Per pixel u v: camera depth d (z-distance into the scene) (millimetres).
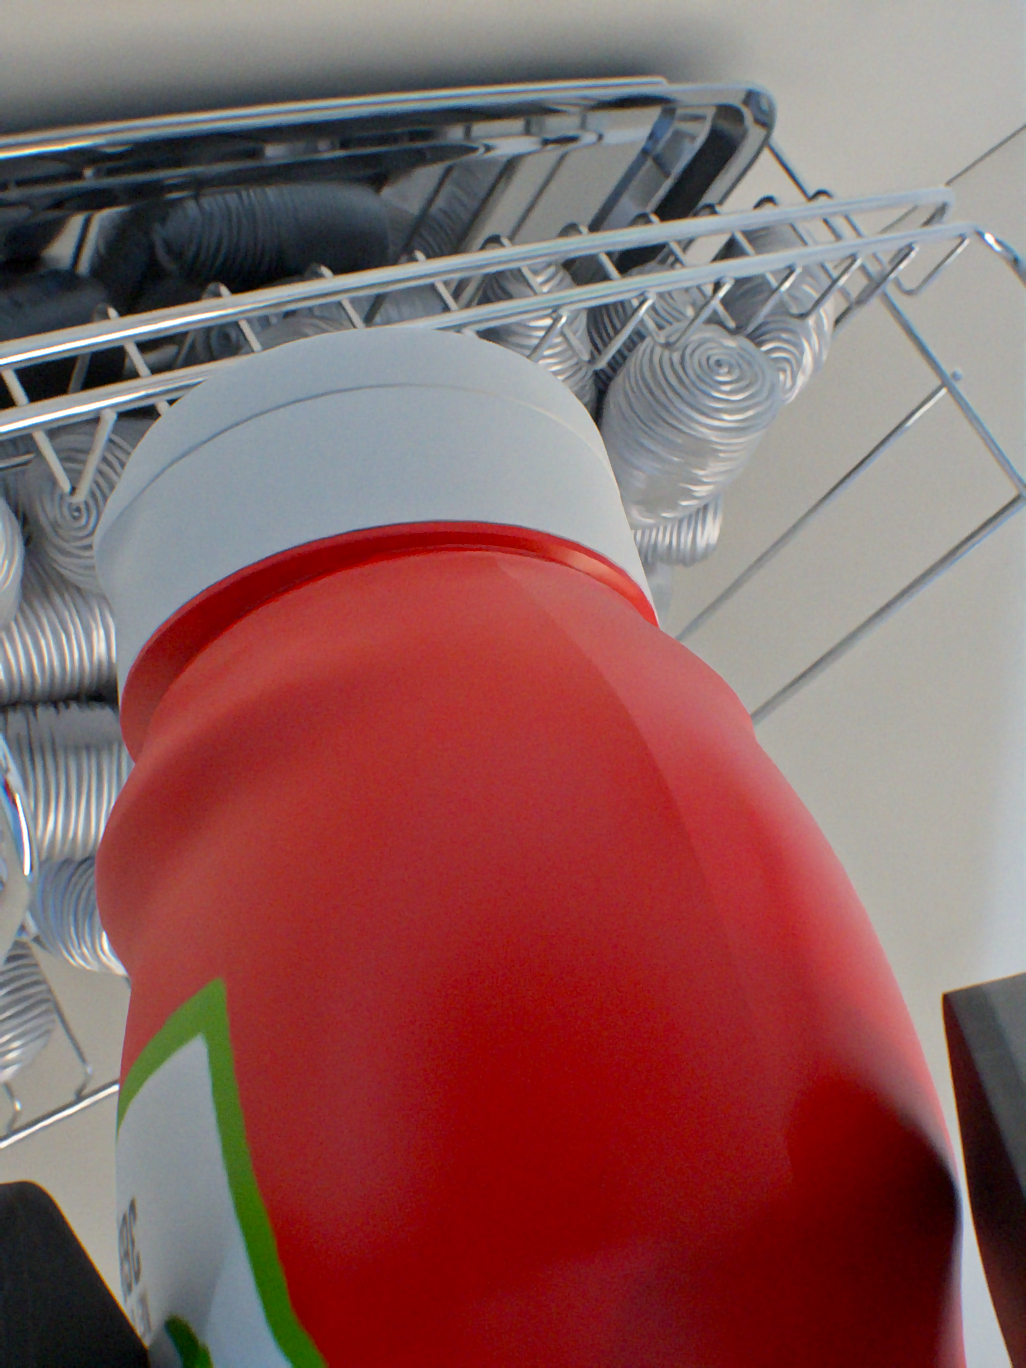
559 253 385
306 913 77
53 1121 582
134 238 427
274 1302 70
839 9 547
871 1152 67
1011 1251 62
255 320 458
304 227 472
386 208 489
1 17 333
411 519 102
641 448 466
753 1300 63
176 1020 84
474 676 84
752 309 492
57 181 386
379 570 98
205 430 110
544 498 108
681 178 567
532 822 74
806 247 438
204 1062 79
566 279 449
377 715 84
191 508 107
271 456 106
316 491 103
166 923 91
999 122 737
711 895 72
